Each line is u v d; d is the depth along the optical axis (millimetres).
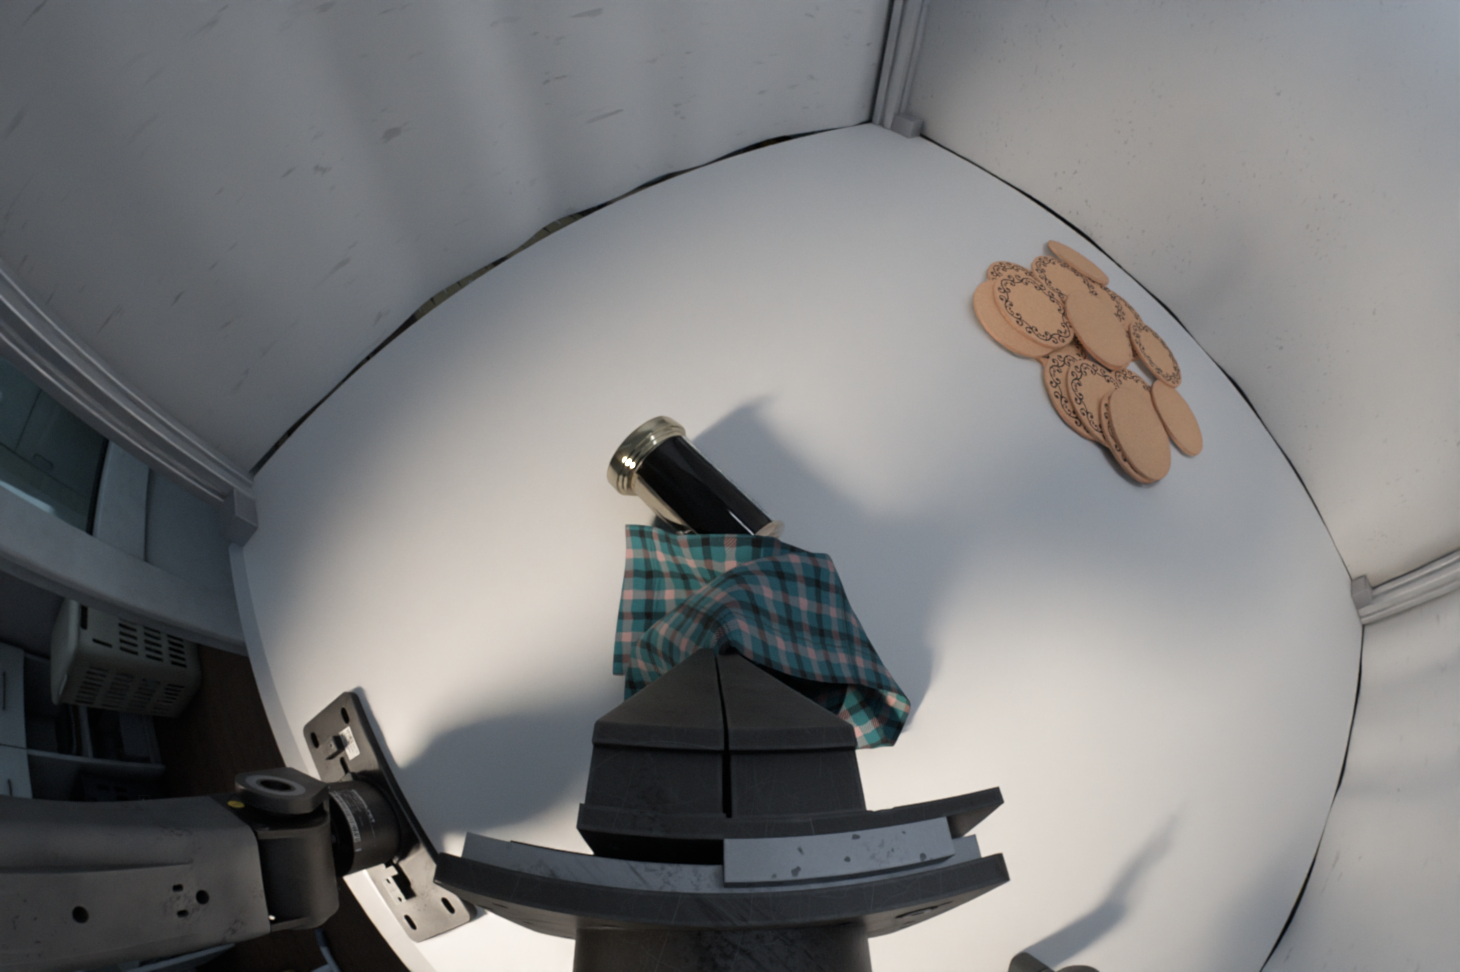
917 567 305
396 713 256
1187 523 321
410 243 343
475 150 307
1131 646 278
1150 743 246
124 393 139
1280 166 167
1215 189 273
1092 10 218
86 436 668
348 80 166
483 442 339
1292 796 188
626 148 424
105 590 176
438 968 177
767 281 407
